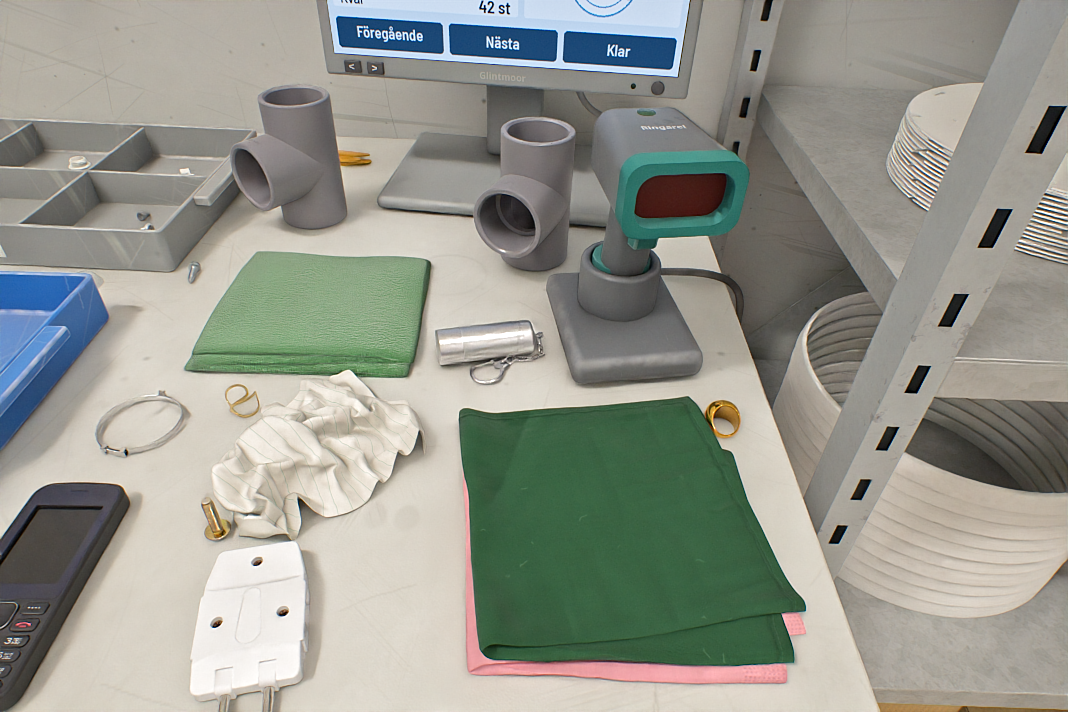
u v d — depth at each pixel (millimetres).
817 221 903
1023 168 322
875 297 490
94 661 325
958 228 347
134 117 835
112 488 388
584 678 326
